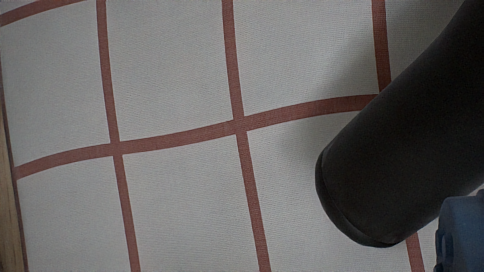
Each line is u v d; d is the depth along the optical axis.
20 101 0.519
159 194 0.475
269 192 0.444
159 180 0.475
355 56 0.420
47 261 0.513
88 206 0.498
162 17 0.471
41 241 0.515
